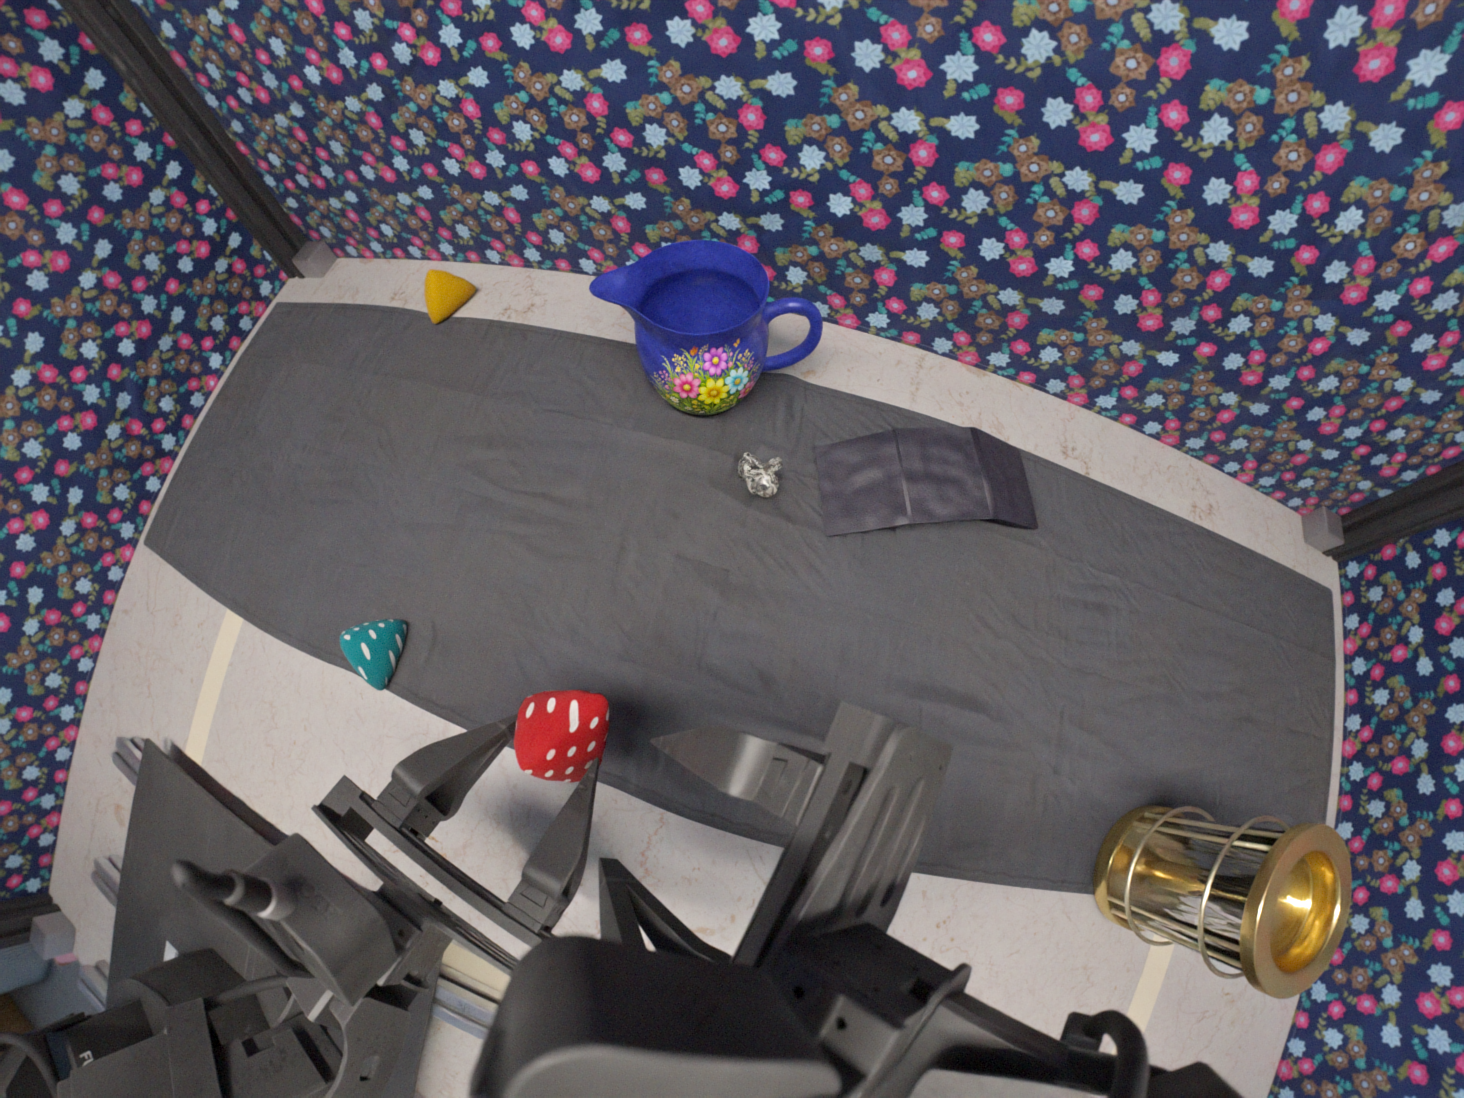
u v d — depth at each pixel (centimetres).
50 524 27.6
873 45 21.2
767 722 35.7
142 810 27.7
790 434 42.2
